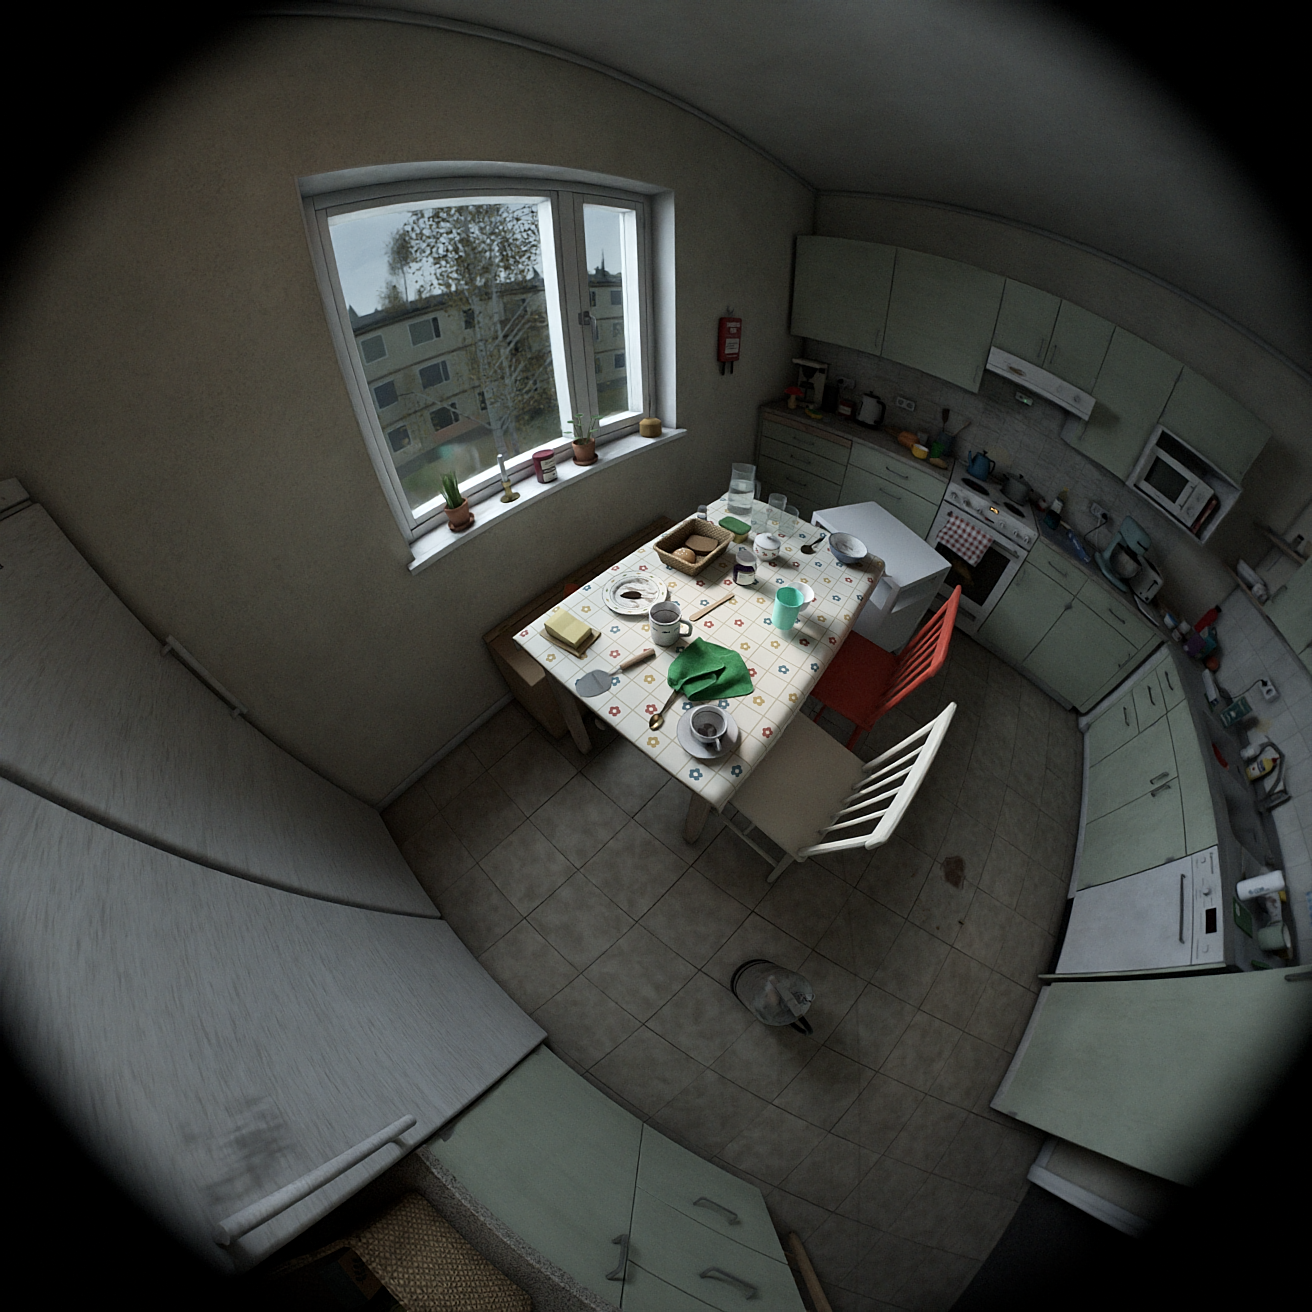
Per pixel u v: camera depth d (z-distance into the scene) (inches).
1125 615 39.03
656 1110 25.01
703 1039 32.95
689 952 42.29
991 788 52.95
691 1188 11.85
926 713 65.35
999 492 60.69
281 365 16.60
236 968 7.86
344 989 14.79
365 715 44.85
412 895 39.82
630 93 13.39
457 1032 20.71
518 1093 17.68
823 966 38.77
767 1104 24.51
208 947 7.05
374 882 33.46
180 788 12.36
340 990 14.34
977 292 34.40
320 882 23.40
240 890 12.80
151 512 12.06
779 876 49.12
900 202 33.50
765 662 38.58
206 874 10.57
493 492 50.27
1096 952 19.13
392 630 43.39
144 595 13.66
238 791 19.76
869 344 59.41
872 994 34.16
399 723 50.88
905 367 64.89
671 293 44.64
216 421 14.20
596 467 54.73
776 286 57.72
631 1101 26.06
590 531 64.12
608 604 43.31
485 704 65.32
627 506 67.69
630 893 48.44
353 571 35.05
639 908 46.92
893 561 55.05
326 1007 11.74
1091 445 35.35
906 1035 28.00
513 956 40.89
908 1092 20.98
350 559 34.03
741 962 40.77
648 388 60.26
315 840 27.99
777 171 33.61
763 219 41.91
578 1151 13.12
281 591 28.01
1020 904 36.88
